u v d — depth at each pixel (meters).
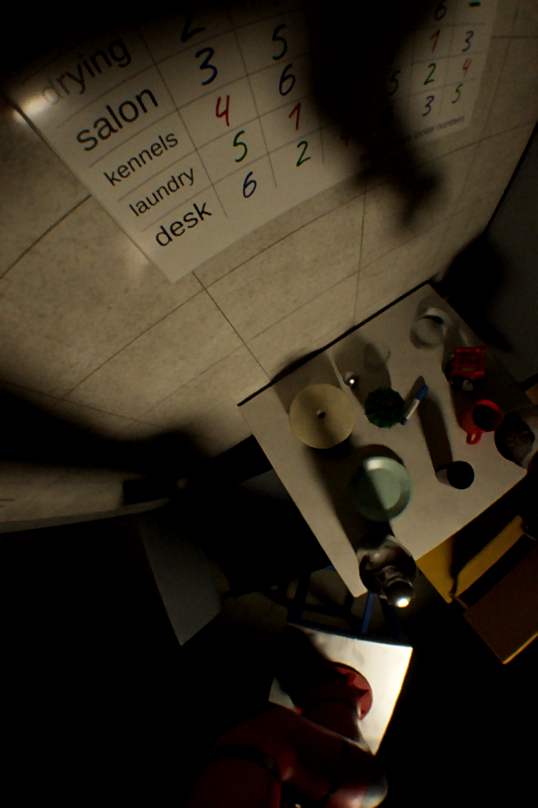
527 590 0.601
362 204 0.415
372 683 0.550
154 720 1.243
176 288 0.374
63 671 1.109
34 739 0.697
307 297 0.571
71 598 1.491
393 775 0.807
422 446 0.711
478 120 0.337
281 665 0.605
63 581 1.522
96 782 0.660
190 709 1.238
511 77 0.264
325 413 0.716
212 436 0.978
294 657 0.606
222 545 1.033
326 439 0.700
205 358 0.559
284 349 0.717
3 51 0.081
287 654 0.611
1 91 0.103
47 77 0.114
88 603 1.520
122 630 1.436
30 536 1.435
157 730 1.220
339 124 0.267
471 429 0.652
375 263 0.593
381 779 0.250
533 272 0.651
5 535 1.283
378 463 0.712
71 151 0.170
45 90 0.121
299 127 0.252
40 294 0.263
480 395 0.707
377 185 0.391
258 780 0.189
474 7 0.150
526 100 0.317
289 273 0.477
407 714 1.032
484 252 0.776
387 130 0.298
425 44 0.196
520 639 0.493
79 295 0.295
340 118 0.260
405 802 0.635
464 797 0.583
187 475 1.237
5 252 0.205
